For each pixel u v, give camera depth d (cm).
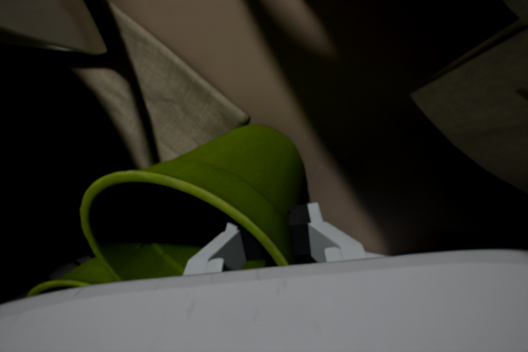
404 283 7.3
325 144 19.8
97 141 27.8
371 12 15.0
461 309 6.6
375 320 6.5
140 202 16.5
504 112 7.1
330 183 21.3
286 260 10.8
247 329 6.7
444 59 15.0
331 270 8.0
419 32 14.8
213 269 9.7
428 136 17.2
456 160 17.4
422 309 6.6
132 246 17.0
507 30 6.2
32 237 36.8
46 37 16.1
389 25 15.0
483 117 7.5
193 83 20.4
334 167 20.5
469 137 8.4
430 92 8.1
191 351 6.5
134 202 16.2
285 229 12.9
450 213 19.3
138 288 8.4
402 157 18.4
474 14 14.0
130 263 16.9
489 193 17.8
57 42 16.5
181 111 22.3
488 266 7.5
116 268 16.2
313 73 17.6
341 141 19.3
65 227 32.2
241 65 18.9
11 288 127.3
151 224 17.8
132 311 7.7
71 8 17.3
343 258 9.4
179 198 19.6
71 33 17.1
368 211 21.4
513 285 7.1
